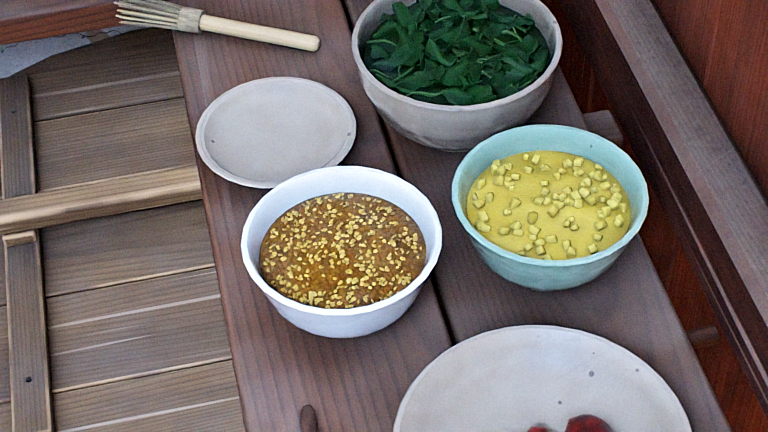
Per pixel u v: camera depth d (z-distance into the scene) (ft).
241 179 2.767
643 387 2.371
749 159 2.910
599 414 2.386
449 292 2.635
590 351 2.424
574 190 2.576
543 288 2.514
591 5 3.343
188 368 3.416
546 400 2.413
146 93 4.117
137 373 3.409
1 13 3.263
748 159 2.915
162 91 4.121
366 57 2.831
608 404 2.392
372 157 2.892
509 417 2.396
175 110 4.062
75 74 4.187
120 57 4.235
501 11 2.907
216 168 2.787
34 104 4.100
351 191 2.612
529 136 2.658
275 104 2.961
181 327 3.504
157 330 3.499
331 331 2.430
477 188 2.600
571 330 2.439
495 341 2.436
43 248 3.704
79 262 3.665
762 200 2.817
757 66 2.785
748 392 3.157
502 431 2.378
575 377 2.427
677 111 3.006
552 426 2.383
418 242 2.513
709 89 3.060
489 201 2.579
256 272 2.427
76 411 3.337
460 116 2.664
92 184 3.644
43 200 3.607
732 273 2.747
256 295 2.645
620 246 2.441
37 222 3.599
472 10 2.858
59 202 3.600
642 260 2.674
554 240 2.506
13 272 3.579
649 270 2.657
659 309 2.590
